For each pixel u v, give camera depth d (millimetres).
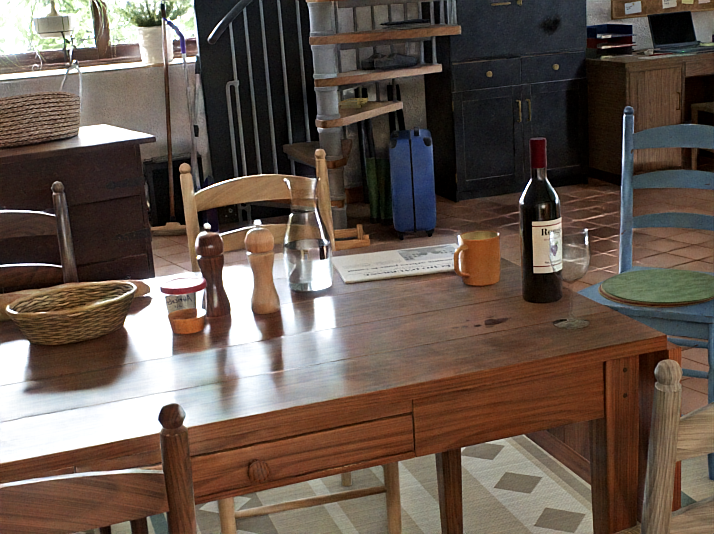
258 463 1658
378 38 5701
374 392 1688
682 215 3240
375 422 1741
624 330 1879
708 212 5966
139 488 1204
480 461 3169
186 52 6724
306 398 1679
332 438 1722
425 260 2397
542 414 1842
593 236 5637
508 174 6736
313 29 5694
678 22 7068
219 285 2117
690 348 3960
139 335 2042
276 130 6539
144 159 6390
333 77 5753
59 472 1593
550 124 6756
